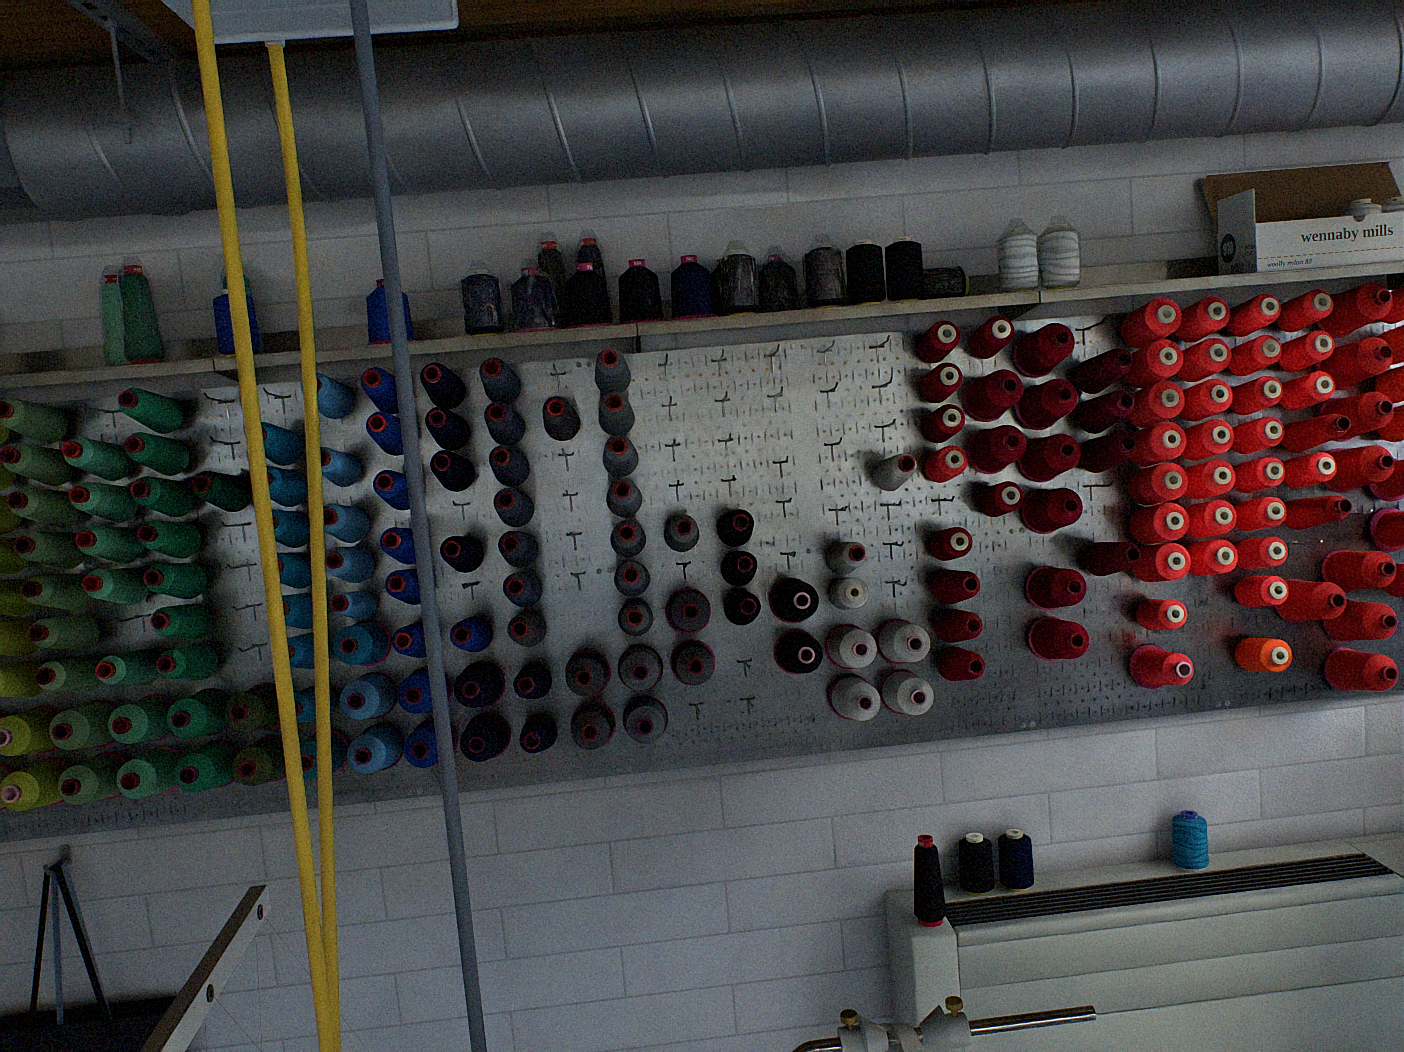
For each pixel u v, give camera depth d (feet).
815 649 6.654
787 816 7.261
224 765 6.630
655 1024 7.343
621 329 6.192
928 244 6.933
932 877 6.787
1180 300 7.093
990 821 7.369
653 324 6.202
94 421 6.599
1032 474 6.950
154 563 6.713
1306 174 7.018
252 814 6.921
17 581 6.498
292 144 2.138
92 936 6.995
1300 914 6.899
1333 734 7.489
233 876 7.025
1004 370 6.603
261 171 5.559
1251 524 6.958
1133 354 6.871
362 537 6.666
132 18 5.381
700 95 5.584
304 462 6.717
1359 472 6.838
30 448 6.140
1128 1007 6.885
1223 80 5.808
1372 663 6.959
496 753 6.703
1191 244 7.060
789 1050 7.435
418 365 6.773
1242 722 7.433
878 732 7.246
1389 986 6.999
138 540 6.543
